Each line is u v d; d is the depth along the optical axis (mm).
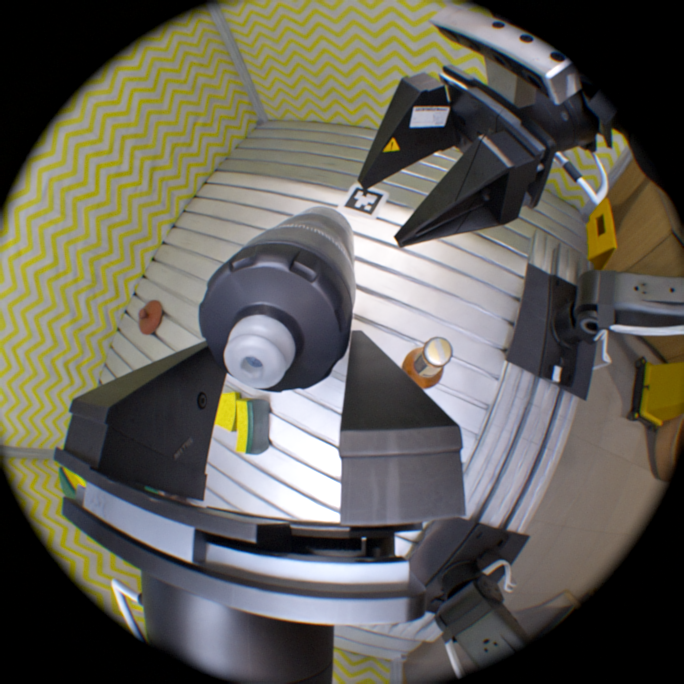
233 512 81
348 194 534
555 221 460
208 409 119
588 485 834
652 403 676
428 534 322
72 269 368
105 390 70
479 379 412
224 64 406
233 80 471
